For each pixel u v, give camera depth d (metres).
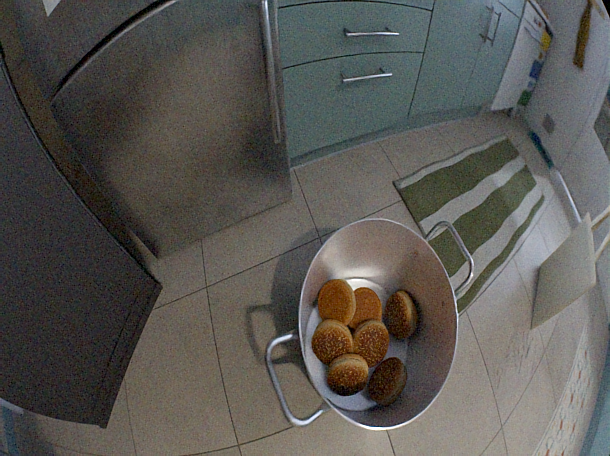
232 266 0.793
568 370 0.403
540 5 0.503
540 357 0.507
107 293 0.516
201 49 0.375
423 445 0.501
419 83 0.754
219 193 0.684
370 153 0.992
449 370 0.351
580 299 0.525
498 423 0.461
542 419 0.378
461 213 0.832
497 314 0.638
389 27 0.551
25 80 0.430
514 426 0.429
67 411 0.336
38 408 0.212
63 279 0.349
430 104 0.860
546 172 0.966
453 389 0.560
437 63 0.695
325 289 0.657
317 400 0.601
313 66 0.593
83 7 0.167
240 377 0.636
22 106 0.202
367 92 0.723
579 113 0.535
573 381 0.355
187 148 0.527
